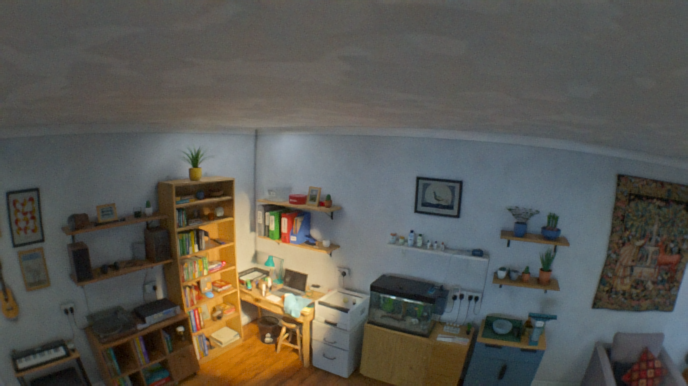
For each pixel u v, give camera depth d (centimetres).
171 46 57.0
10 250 144.3
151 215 263.7
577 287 227.6
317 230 363.9
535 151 243.1
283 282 366.5
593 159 213.7
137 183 261.0
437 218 295.7
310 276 375.7
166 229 278.8
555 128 160.2
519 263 258.3
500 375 229.0
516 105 110.5
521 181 252.5
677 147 104.7
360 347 321.8
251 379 290.2
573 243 229.6
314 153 355.8
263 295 338.4
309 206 341.2
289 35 56.6
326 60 75.5
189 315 290.0
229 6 41.0
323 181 353.6
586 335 220.0
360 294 330.4
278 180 384.5
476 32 46.5
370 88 111.3
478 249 269.2
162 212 279.5
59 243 189.6
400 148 307.2
